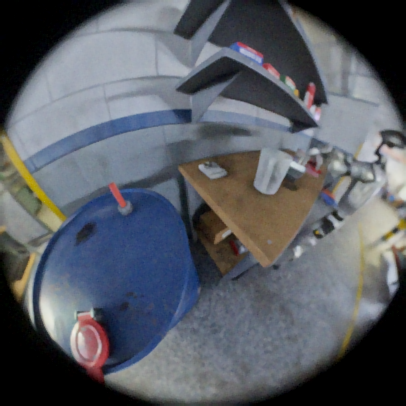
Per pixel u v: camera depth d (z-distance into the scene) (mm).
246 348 339
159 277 179
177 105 387
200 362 277
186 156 577
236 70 163
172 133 462
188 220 934
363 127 645
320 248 887
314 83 312
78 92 151
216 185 409
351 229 963
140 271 183
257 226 262
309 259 823
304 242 528
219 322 526
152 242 241
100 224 267
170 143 488
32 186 164
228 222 297
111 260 189
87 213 298
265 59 282
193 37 174
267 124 724
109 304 115
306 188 407
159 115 380
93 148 303
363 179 181
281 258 741
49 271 105
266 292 674
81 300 98
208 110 467
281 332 377
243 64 129
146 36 131
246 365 231
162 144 470
